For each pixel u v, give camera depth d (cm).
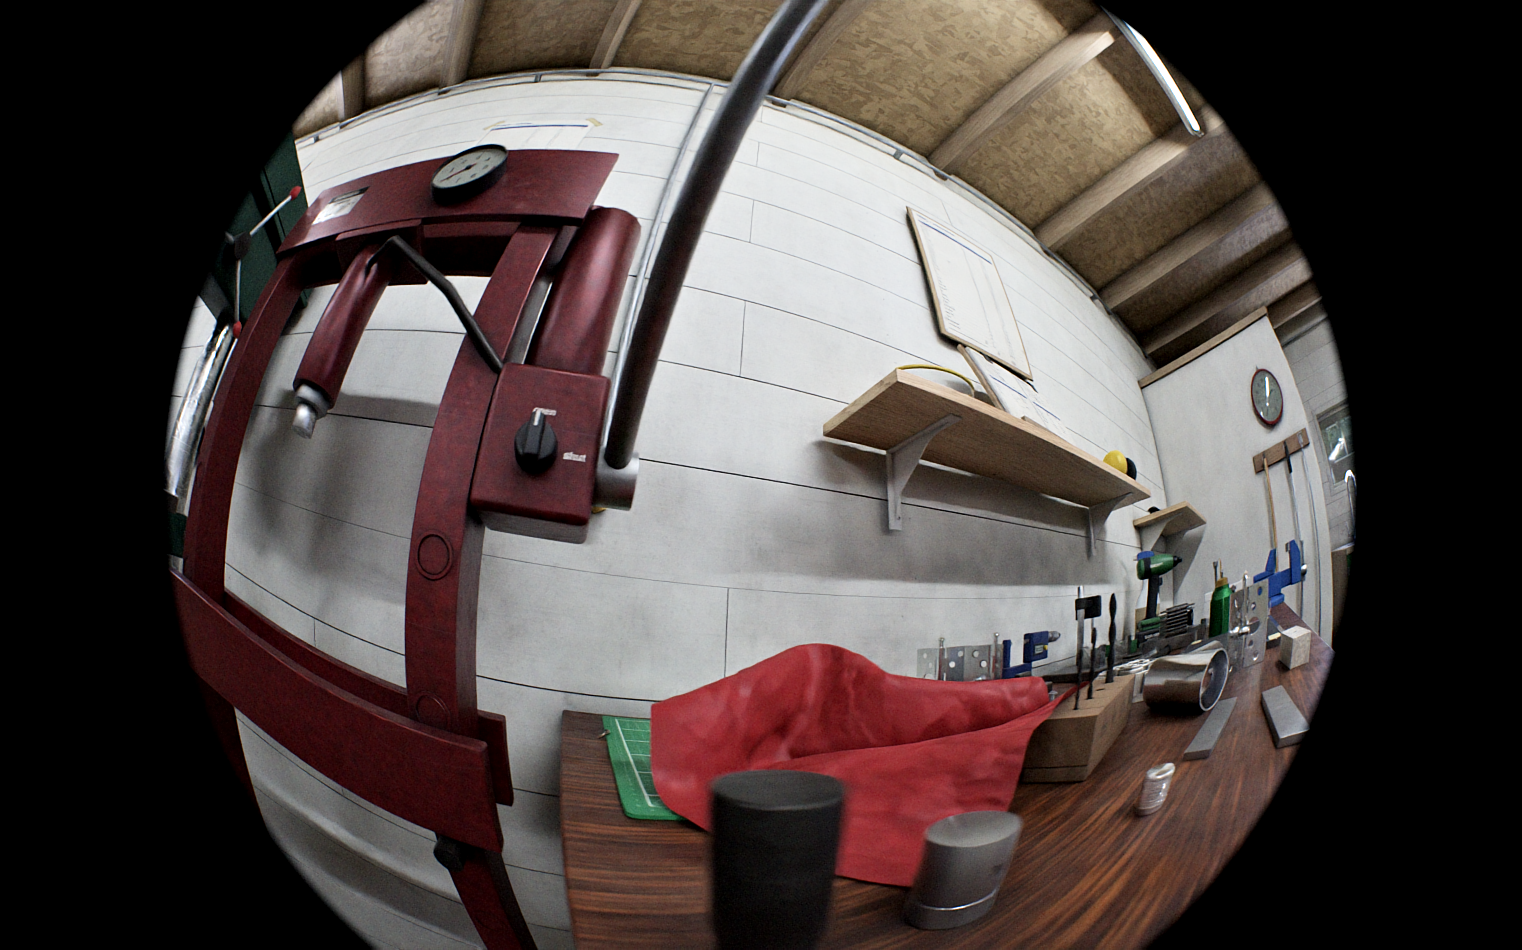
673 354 63.7
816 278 78.5
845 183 94.2
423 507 22.7
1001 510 81.6
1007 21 40.0
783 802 6.2
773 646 58.3
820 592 62.7
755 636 57.8
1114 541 102.4
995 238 121.0
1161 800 7.8
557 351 29.1
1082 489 82.5
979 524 78.0
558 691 47.1
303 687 12.7
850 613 63.6
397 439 45.3
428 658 20.5
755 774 7.9
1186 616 53.5
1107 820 10.0
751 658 56.8
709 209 18.0
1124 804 10.5
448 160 24.5
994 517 80.2
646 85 83.5
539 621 48.3
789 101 97.4
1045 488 83.3
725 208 75.9
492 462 24.9
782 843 5.8
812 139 97.6
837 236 85.1
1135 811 8.9
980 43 57.8
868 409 58.7
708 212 18.1
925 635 67.6
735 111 13.9
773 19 9.6
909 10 52.6
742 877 5.6
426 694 19.6
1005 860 7.9
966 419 59.0
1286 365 48.8
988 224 123.3
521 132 63.9
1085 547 93.4
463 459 24.6
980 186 131.3
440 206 25.6
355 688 21.2
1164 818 6.5
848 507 67.9
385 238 23.8
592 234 32.6
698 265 69.6
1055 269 141.7
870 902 10.2
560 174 31.1
